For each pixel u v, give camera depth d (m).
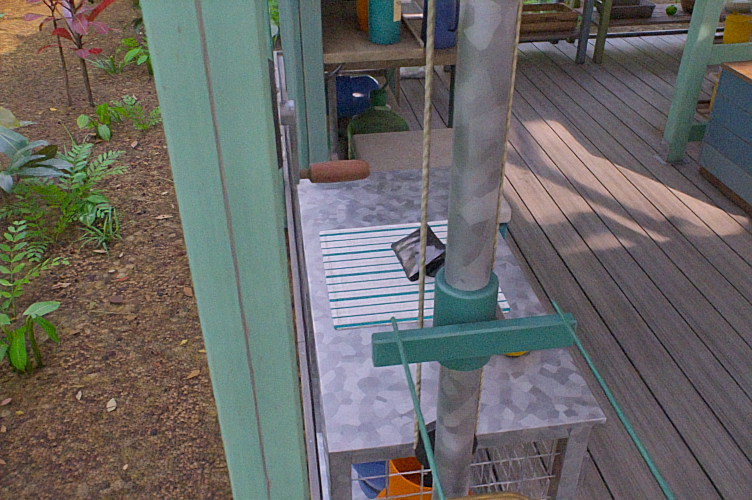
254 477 0.812
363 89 3.140
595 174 3.478
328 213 1.432
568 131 3.926
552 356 1.061
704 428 2.080
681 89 3.379
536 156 3.658
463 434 0.733
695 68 3.301
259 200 0.615
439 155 2.122
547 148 3.739
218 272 0.650
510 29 0.506
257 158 0.593
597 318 2.521
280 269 0.658
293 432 0.780
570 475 1.029
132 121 4.570
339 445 0.919
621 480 1.924
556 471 1.041
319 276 1.244
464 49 0.517
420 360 0.632
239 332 0.692
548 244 2.939
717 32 5.530
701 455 1.995
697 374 2.273
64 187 3.614
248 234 0.632
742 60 3.344
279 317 0.689
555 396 0.990
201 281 0.652
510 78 0.578
